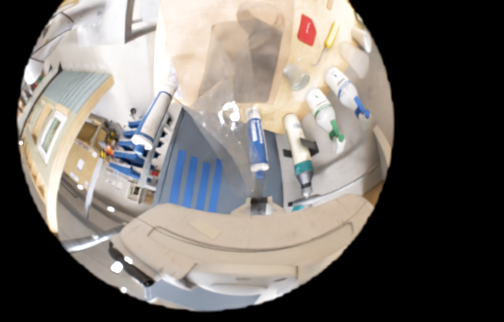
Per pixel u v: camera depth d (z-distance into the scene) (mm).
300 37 168
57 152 467
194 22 200
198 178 345
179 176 332
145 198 4720
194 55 267
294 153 301
